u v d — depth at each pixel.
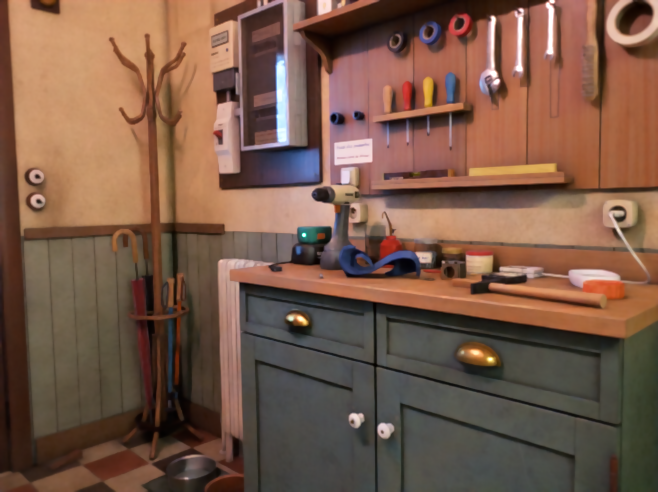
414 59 1.662
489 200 1.535
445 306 1.132
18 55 2.205
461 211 1.598
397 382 1.261
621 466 0.952
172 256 2.729
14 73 2.197
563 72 1.359
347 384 1.373
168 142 2.690
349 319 1.365
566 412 1.008
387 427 1.255
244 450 1.697
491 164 1.507
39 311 2.298
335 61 1.887
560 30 1.357
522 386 1.049
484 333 1.099
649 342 1.048
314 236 1.750
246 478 1.699
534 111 1.415
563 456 1.010
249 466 1.684
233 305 2.200
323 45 1.866
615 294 1.064
